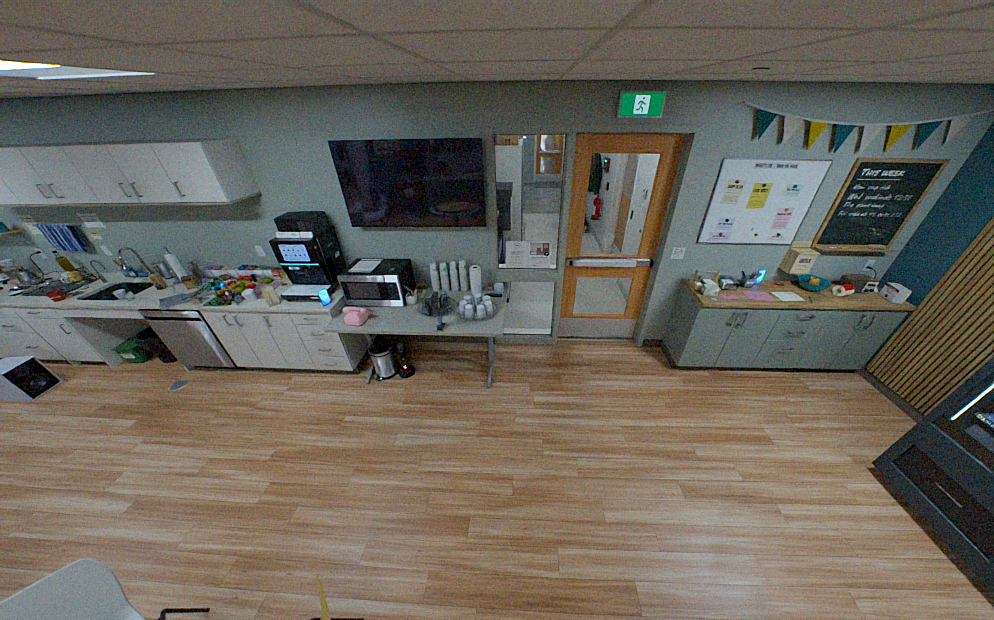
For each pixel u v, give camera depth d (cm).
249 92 231.2
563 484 223.3
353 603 168.7
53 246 314.2
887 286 266.2
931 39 78.0
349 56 105.5
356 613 165.2
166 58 96.8
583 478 226.8
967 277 229.7
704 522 200.6
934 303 250.1
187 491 218.9
